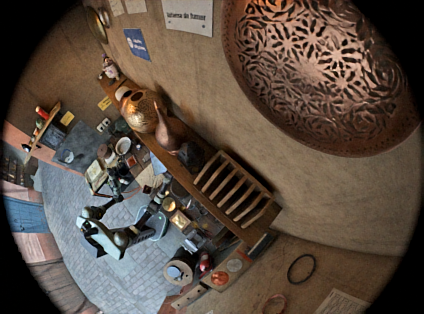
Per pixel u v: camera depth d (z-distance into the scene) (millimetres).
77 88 711
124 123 1367
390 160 76
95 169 1340
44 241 1122
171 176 1084
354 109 72
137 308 1325
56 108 567
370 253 167
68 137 909
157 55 321
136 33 267
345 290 152
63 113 717
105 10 194
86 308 820
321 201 279
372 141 75
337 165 178
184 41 214
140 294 1470
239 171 462
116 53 545
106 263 1615
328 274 275
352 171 153
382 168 94
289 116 152
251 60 125
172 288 1586
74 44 389
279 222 719
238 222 477
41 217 1474
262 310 344
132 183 2157
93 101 965
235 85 239
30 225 926
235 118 328
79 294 1019
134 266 1673
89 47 532
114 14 208
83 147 1174
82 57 547
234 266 812
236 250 856
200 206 1261
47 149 699
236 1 71
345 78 61
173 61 302
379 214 120
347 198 193
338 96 79
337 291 176
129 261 1696
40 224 1313
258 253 715
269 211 518
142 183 1314
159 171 1357
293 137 195
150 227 1700
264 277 586
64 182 2071
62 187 2023
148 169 1364
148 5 146
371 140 75
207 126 488
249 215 479
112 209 1986
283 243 737
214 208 521
